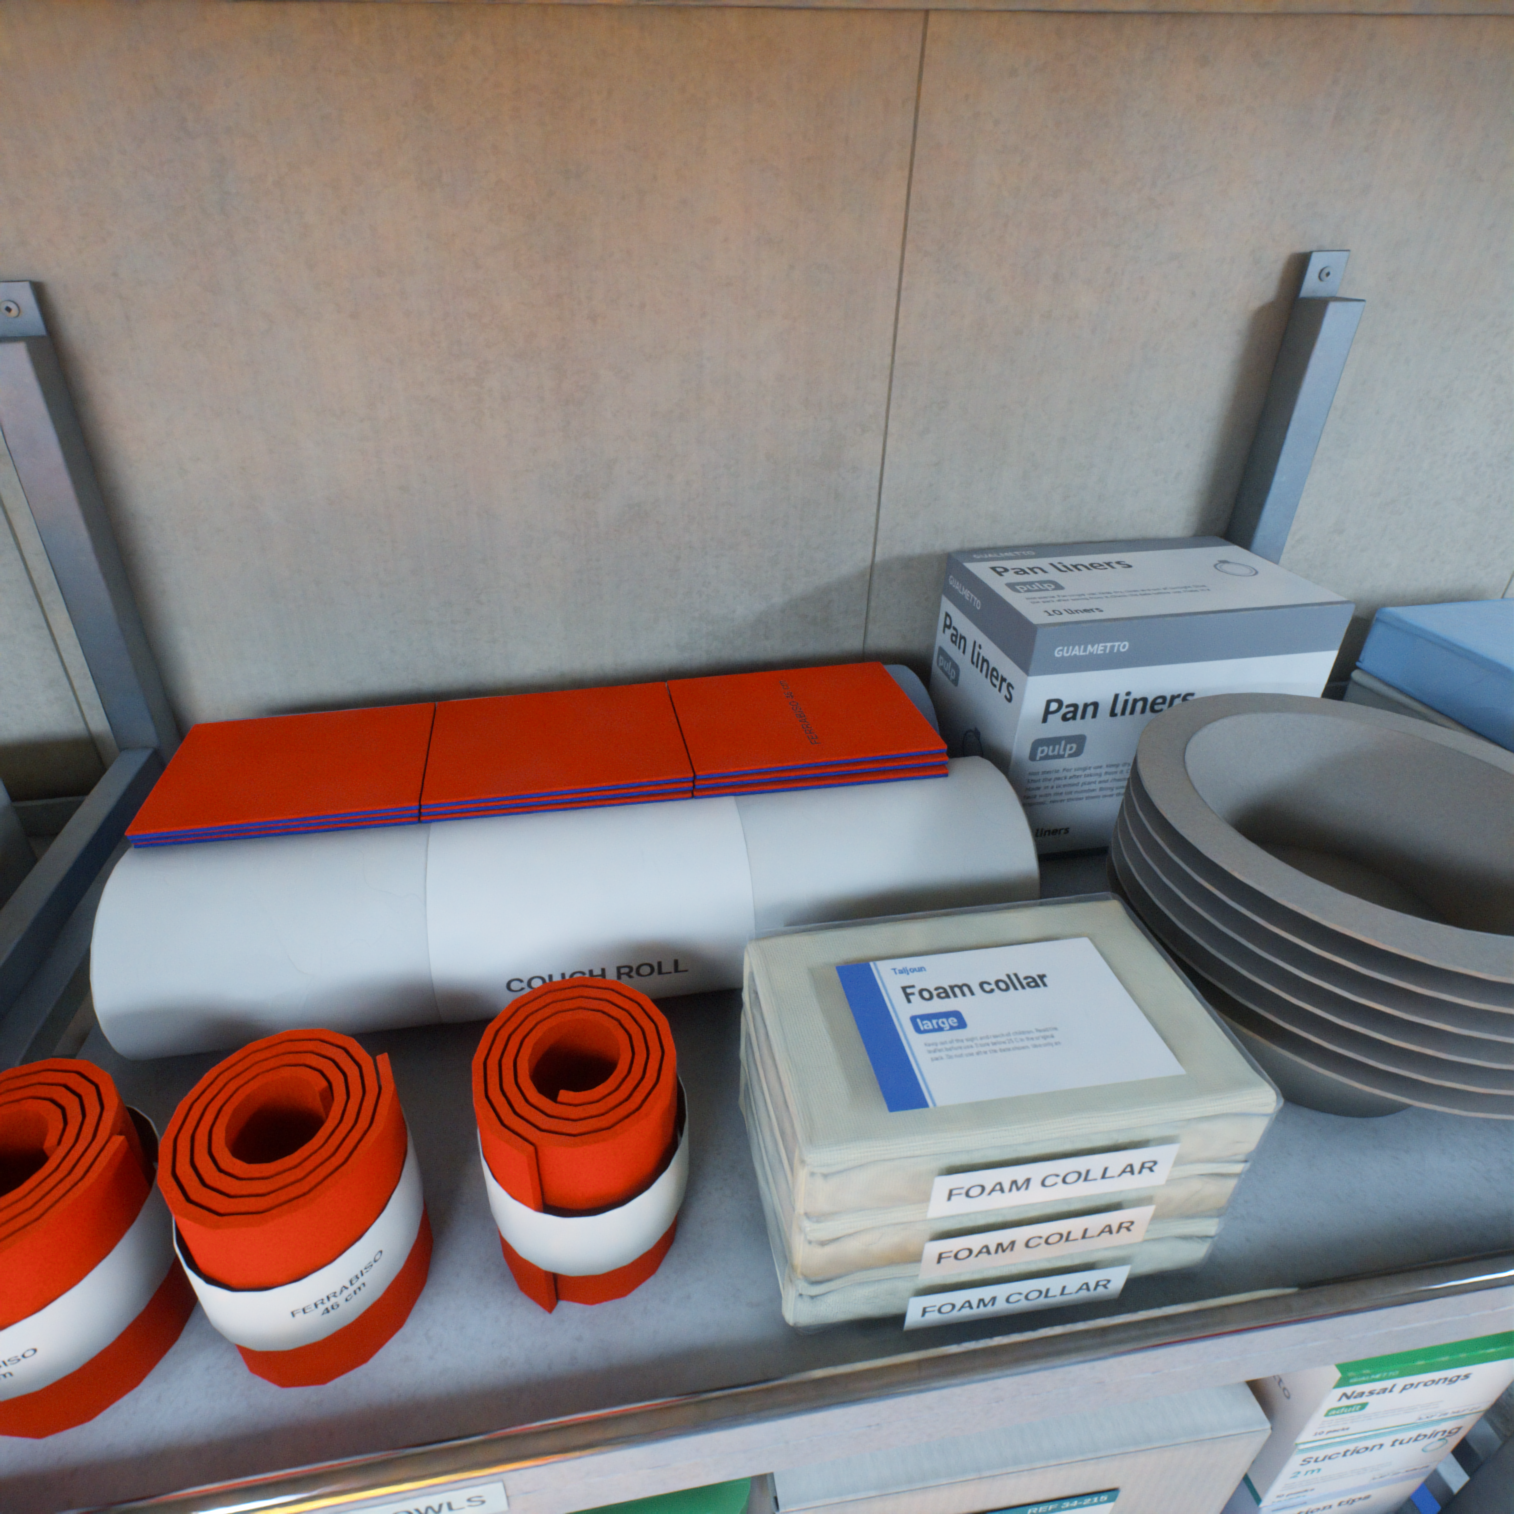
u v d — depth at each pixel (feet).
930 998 1.174
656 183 1.721
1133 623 1.734
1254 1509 1.760
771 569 2.148
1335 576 2.410
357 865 1.470
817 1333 1.171
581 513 2.011
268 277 1.696
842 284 1.863
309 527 1.933
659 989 1.535
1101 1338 0.903
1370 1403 1.574
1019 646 1.782
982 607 1.929
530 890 1.464
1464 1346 1.540
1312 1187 1.340
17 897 1.546
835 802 1.600
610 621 2.148
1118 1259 1.175
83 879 1.659
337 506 1.921
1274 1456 1.683
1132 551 2.073
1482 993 1.116
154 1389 1.124
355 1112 1.082
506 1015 1.212
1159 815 1.444
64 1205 0.985
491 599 2.076
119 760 1.932
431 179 1.661
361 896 1.439
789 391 1.952
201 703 2.087
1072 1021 1.138
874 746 1.671
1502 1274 0.959
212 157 1.593
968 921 1.319
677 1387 1.119
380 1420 1.092
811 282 1.851
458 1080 1.518
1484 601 2.107
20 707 2.024
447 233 1.707
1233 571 1.955
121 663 1.882
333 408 1.825
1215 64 1.770
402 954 1.425
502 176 1.676
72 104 1.527
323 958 1.409
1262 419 2.111
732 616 2.191
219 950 1.392
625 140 1.679
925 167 1.780
